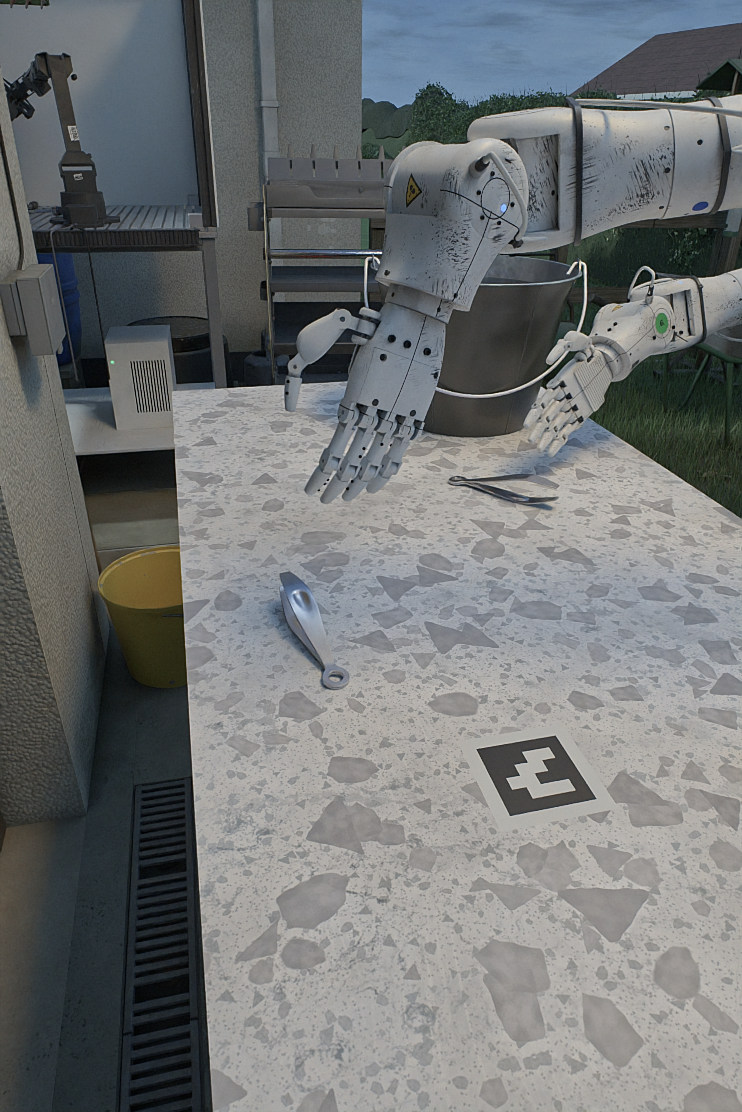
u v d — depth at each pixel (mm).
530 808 513
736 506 2706
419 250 544
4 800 1362
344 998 396
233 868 466
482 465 1055
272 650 666
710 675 646
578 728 584
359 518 901
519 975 409
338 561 808
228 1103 351
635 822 504
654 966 415
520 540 859
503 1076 364
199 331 3370
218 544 837
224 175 3478
